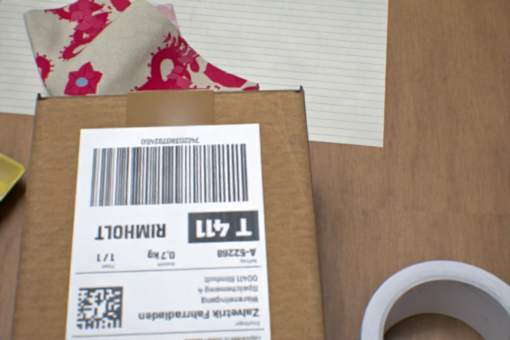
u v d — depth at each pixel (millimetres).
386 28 686
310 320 450
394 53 673
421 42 679
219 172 495
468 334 556
